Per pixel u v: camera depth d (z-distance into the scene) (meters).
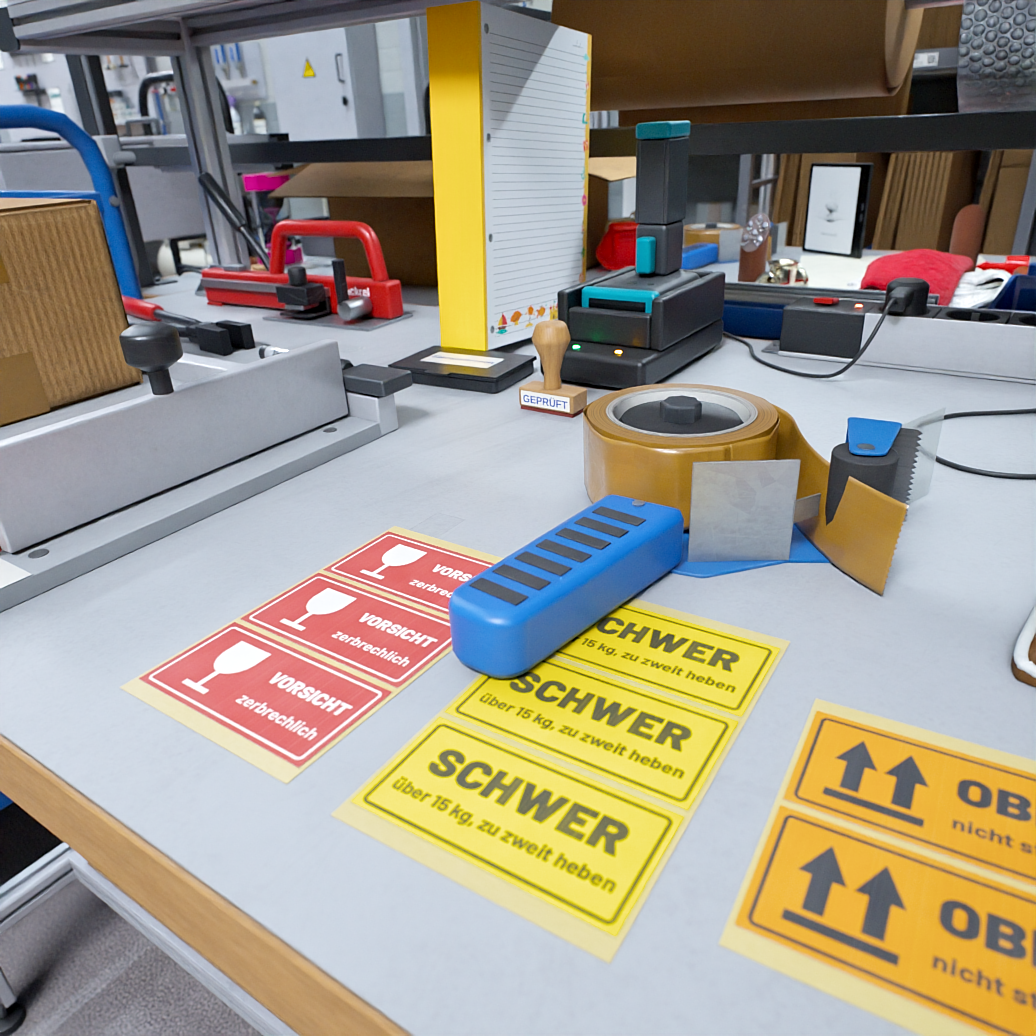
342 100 4.193
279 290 0.948
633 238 1.423
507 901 0.238
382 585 0.403
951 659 0.330
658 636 0.353
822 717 0.301
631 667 0.334
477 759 0.290
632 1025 0.204
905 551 0.410
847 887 0.236
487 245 0.714
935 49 2.256
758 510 0.392
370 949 0.226
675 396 0.462
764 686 0.320
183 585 0.414
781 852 0.248
